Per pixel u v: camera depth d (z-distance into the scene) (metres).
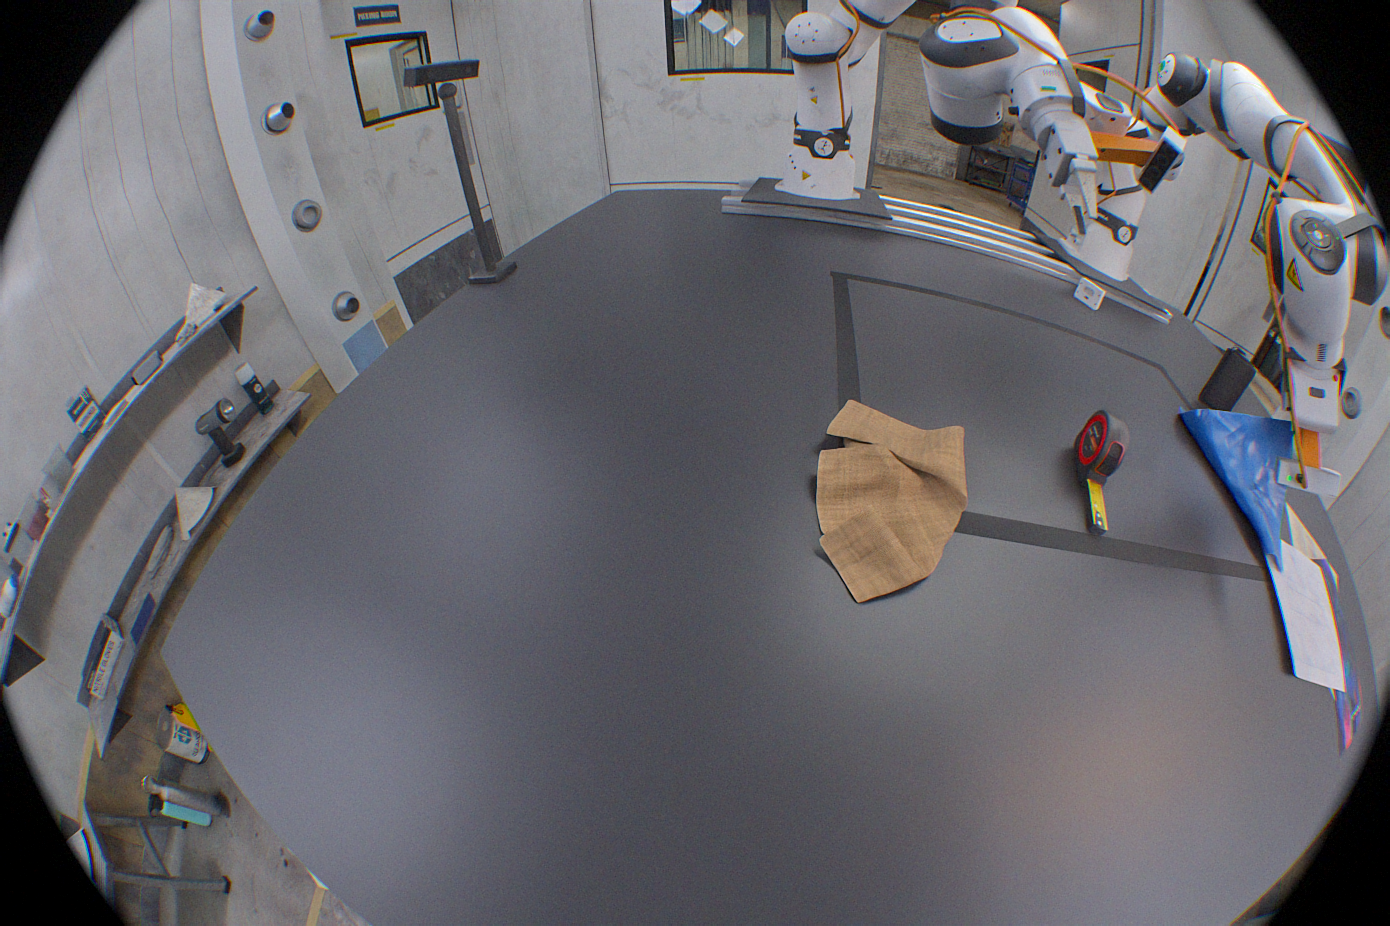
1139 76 0.678
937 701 0.180
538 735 0.179
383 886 0.109
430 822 0.141
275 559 0.243
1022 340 0.423
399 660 0.201
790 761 0.169
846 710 0.184
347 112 1.005
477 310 0.501
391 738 0.168
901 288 0.502
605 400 0.351
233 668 0.174
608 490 0.285
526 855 0.137
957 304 0.479
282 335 1.047
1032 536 0.241
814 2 1.122
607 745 0.177
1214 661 0.141
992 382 0.361
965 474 0.283
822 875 0.130
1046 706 0.165
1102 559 0.221
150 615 0.450
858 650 0.205
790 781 0.163
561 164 1.983
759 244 0.610
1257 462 0.208
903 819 0.142
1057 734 0.153
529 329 0.448
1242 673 0.121
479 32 1.288
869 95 1.428
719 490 0.282
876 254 0.593
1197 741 0.110
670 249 0.602
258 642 0.193
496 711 0.186
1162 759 0.116
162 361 0.487
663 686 0.198
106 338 0.339
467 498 0.284
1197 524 0.224
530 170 2.032
